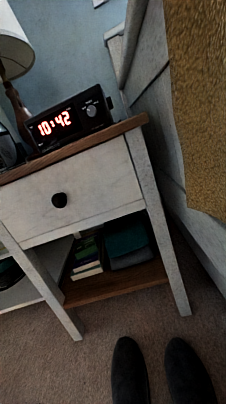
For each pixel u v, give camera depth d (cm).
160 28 21.6
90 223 38.8
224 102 9.6
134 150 31.7
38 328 66.2
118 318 57.2
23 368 56.4
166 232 38.9
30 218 38.0
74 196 35.7
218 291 53.0
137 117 28.1
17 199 36.2
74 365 51.0
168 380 38.4
